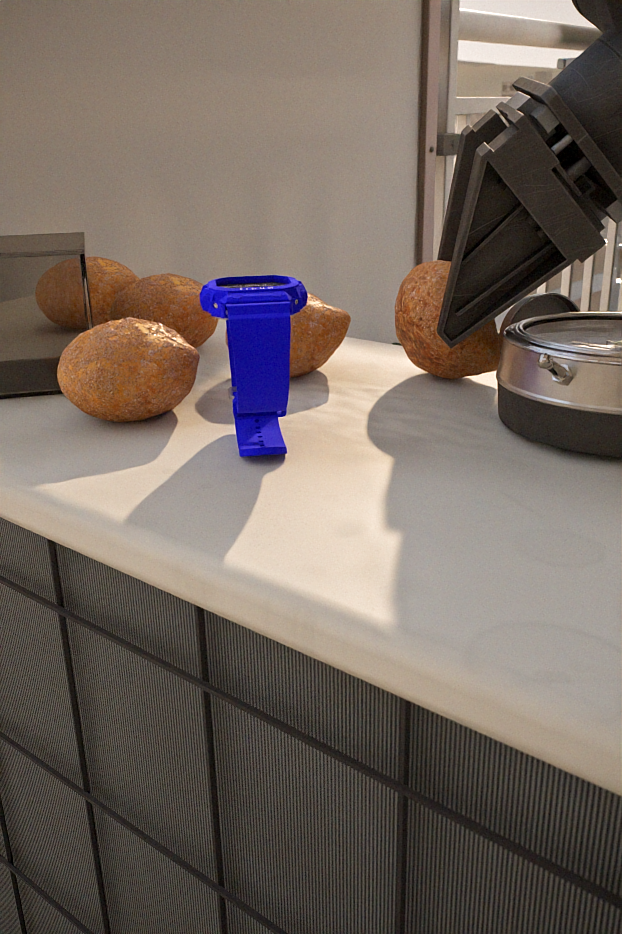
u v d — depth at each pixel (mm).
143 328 423
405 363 525
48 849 475
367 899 310
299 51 1018
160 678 353
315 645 272
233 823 351
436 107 1238
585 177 443
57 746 430
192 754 354
